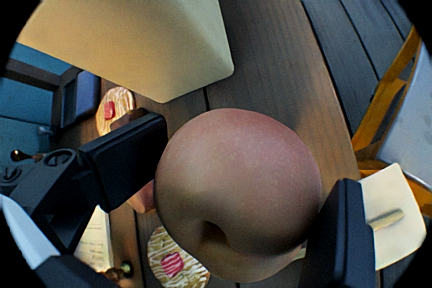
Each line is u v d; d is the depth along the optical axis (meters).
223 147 0.063
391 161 0.245
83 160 0.066
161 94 0.269
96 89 0.363
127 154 0.078
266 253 0.063
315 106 0.205
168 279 0.237
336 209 0.054
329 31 0.936
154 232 0.262
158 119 0.089
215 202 0.059
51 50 0.150
